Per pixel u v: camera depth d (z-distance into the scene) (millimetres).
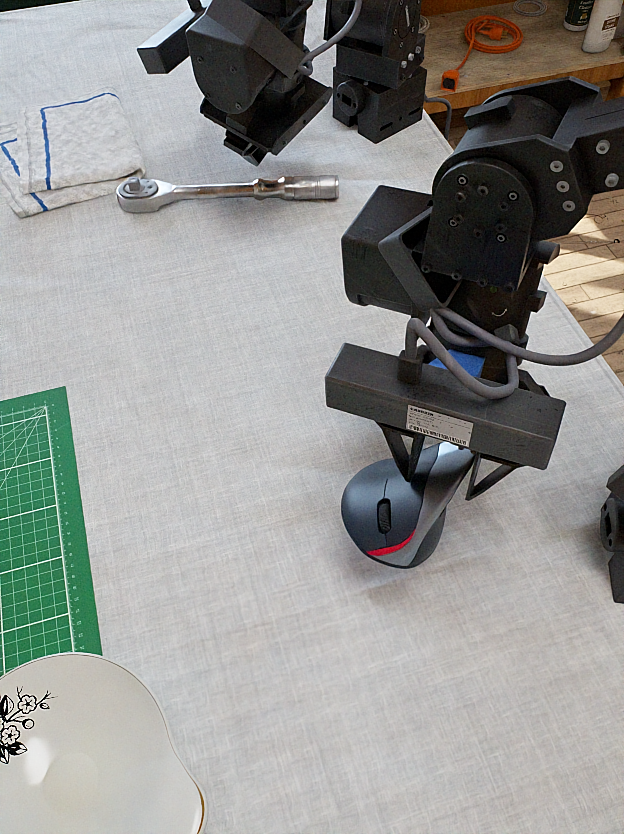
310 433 664
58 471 640
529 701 523
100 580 582
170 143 936
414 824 478
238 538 603
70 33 1108
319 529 607
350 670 538
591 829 475
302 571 585
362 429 666
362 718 518
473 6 2417
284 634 554
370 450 652
